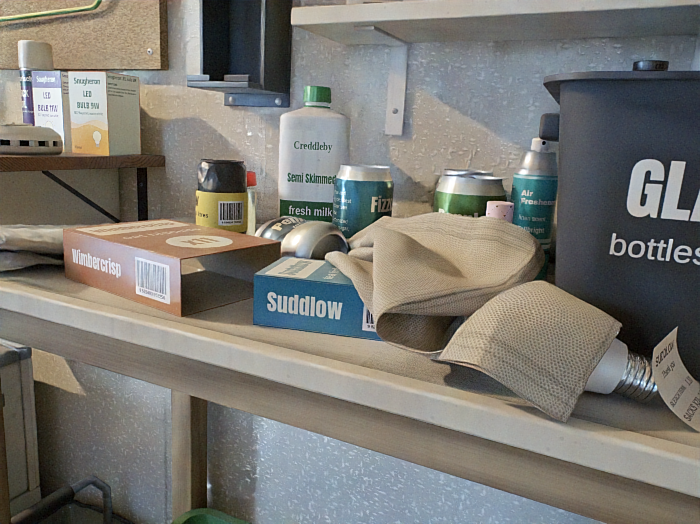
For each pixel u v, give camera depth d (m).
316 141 0.668
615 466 0.297
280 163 0.682
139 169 0.943
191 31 0.855
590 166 0.363
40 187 0.830
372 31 0.624
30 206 0.821
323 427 0.397
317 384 0.371
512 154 0.681
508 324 0.321
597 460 0.300
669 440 0.297
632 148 0.350
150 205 0.951
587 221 0.373
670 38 0.593
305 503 0.913
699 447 0.292
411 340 0.371
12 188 0.793
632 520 0.315
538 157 0.592
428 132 0.722
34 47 0.894
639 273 0.367
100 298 0.486
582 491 0.325
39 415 1.184
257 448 0.938
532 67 0.655
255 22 0.798
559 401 0.309
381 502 0.848
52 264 0.593
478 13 0.544
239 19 0.808
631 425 0.311
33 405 1.094
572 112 0.366
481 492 0.774
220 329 0.426
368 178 0.595
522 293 0.338
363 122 0.758
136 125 0.873
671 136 0.340
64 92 0.846
